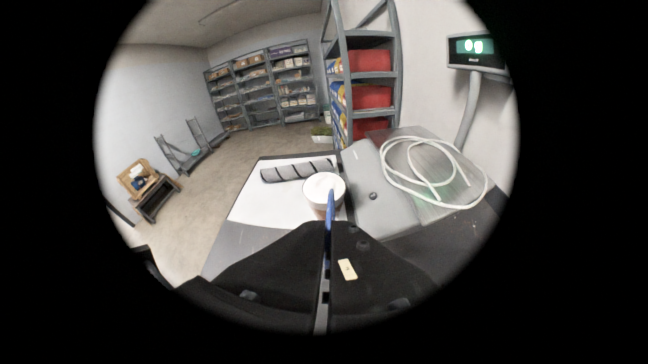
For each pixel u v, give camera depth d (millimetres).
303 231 62
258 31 2435
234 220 256
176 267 411
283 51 2372
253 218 262
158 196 1238
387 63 530
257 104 3457
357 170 302
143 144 1158
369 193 229
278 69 2576
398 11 328
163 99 1577
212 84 3036
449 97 267
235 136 3236
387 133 348
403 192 184
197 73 2432
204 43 2231
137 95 1014
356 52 525
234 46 2616
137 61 857
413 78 434
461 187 122
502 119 92
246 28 2321
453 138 273
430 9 180
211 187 1499
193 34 1594
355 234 54
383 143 296
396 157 247
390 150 274
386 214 171
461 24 114
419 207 132
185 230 822
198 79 2492
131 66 772
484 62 83
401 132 337
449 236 112
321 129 2104
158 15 578
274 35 2502
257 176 412
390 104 701
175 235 728
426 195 144
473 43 88
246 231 232
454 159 175
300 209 278
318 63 2840
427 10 194
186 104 2181
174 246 605
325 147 2066
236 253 177
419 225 127
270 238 216
